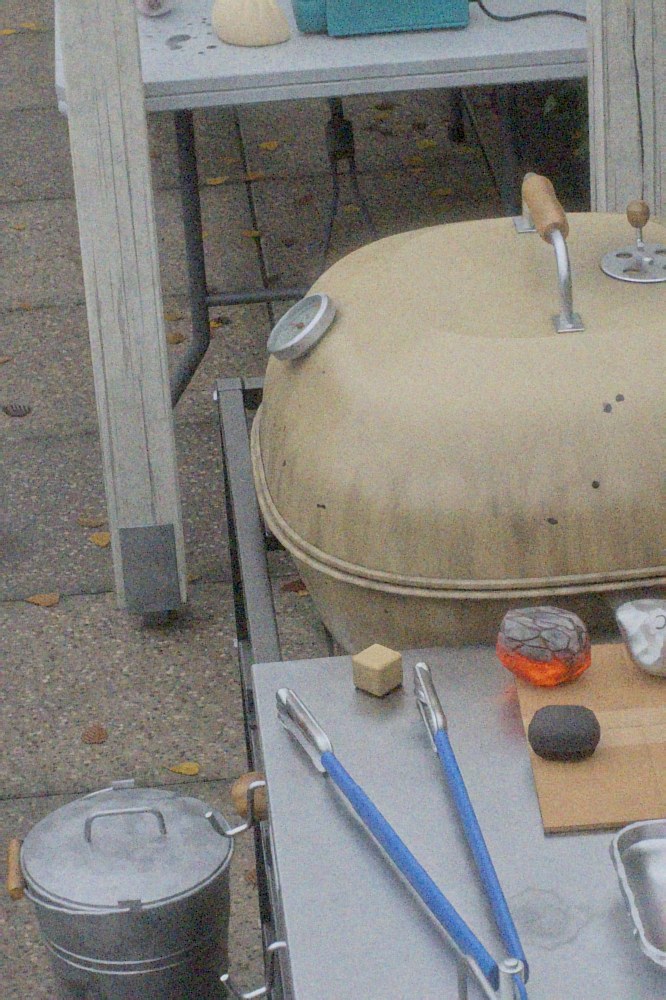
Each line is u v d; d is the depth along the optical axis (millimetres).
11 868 3031
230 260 5039
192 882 2974
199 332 3995
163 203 5295
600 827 1988
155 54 3750
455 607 2263
